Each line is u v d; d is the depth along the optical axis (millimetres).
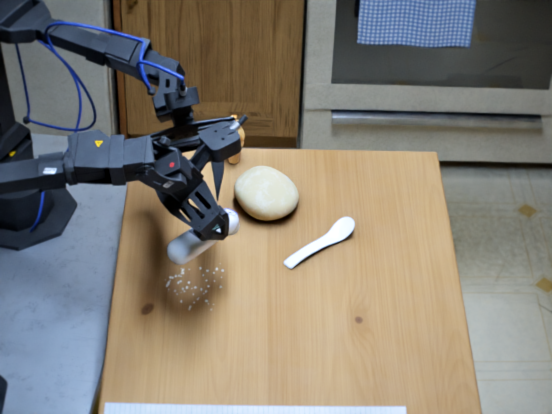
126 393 1676
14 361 1919
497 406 2816
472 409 1669
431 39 3099
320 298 1834
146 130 3422
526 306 3079
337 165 2086
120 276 1858
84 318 2000
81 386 1884
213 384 1694
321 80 3272
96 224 2183
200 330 1775
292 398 1678
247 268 1881
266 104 3376
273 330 1779
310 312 1810
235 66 3286
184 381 1697
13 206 2115
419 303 1830
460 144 3429
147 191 2018
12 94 3189
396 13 3059
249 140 3530
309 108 3333
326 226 1962
